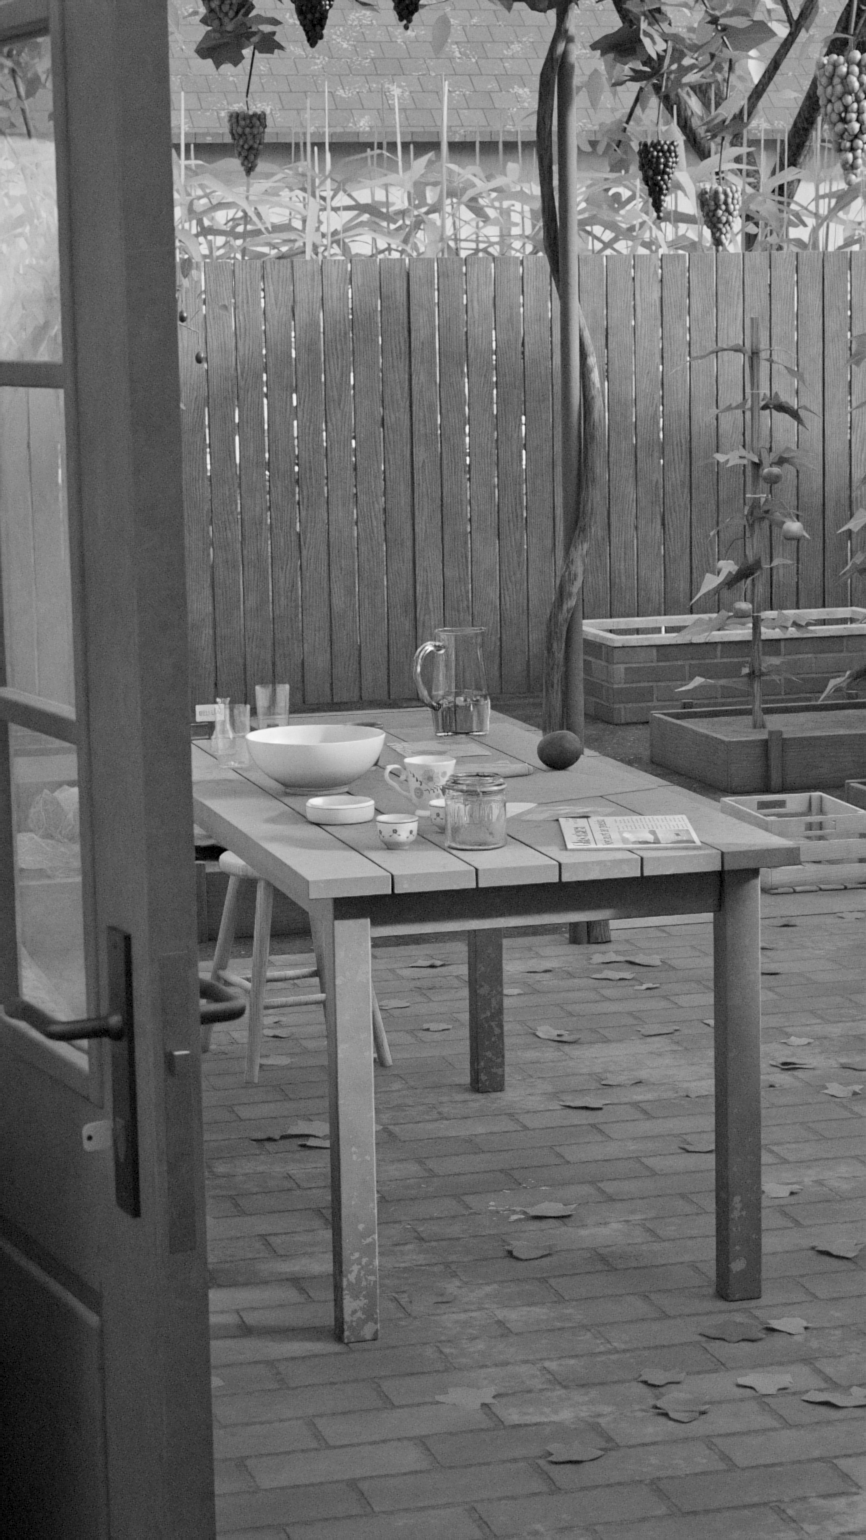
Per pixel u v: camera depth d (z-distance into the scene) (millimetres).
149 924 2371
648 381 12728
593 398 7703
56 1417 2696
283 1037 6953
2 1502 2867
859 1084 6430
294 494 12399
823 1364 4741
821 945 7824
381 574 12537
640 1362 4768
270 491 12372
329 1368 4770
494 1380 4701
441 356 12483
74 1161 2580
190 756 2369
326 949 4831
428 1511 4194
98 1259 2544
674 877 4942
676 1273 5201
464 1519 4164
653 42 7284
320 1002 6617
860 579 13088
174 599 2348
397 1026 7036
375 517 12499
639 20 7269
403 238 13557
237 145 7475
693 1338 4873
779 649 12151
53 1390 2697
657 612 12873
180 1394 2430
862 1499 4205
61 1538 2711
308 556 12447
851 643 12228
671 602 12879
